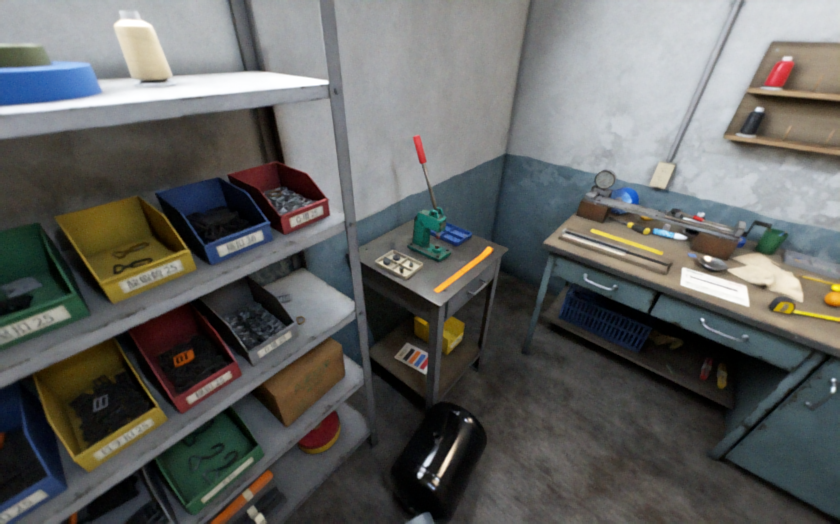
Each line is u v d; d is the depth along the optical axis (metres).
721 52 1.419
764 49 1.340
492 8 1.568
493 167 2.184
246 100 0.584
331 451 1.366
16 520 0.584
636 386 1.817
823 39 1.240
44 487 0.598
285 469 1.306
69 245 0.742
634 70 1.628
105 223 0.707
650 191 1.797
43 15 0.601
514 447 1.532
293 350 0.914
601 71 1.714
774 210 1.517
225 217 0.762
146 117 0.490
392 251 1.390
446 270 1.312
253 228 0.725
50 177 0.682
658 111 1.635
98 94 0.516
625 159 1.809
